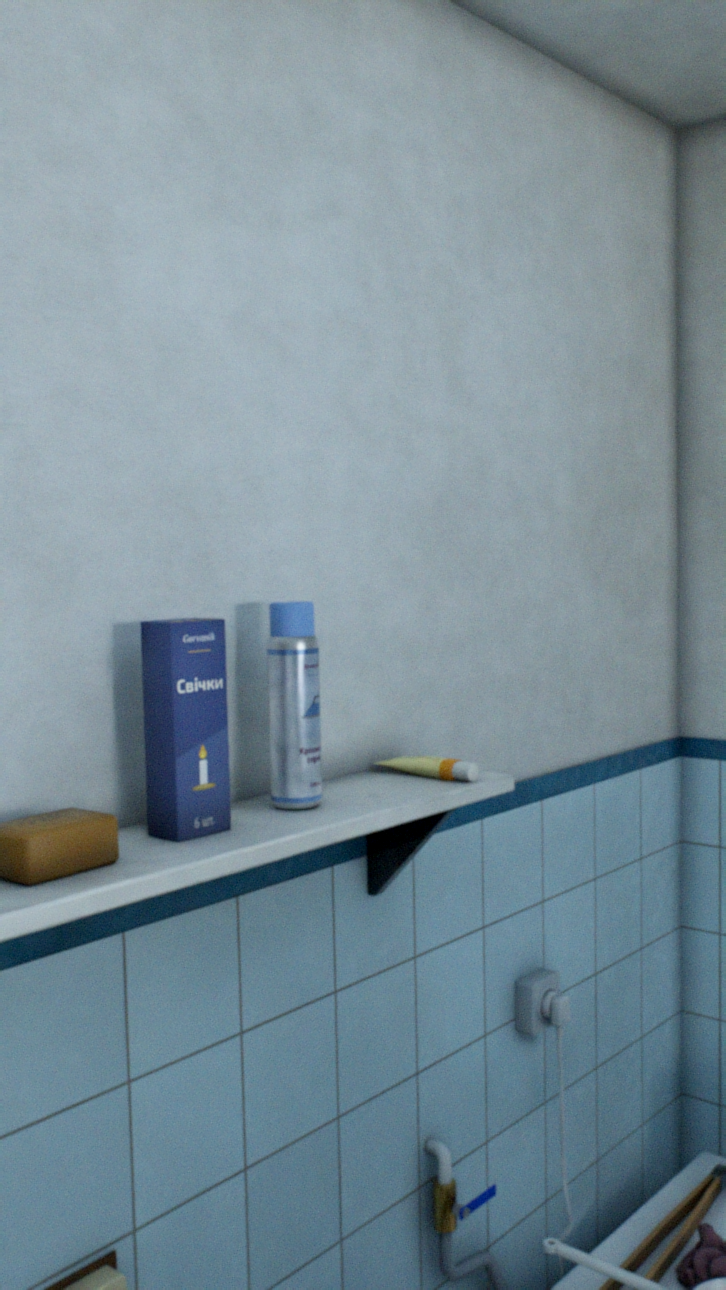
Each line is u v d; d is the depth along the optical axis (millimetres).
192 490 1208
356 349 1393
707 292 1974
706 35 1624
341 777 1387
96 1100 1130
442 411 1523
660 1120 2041
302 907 1340
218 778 1116
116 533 1137
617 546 1881
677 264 2004
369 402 1413
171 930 1194
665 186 1967
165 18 1163
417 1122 1516
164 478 1180
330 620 1373
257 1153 1298
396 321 1447
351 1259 1425
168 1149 1200
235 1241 1276
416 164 1467
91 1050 1124
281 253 1294
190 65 1189
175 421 1188
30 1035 1072
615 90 1811
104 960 1132
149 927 1173
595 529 1827
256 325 1269
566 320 1744
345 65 1363
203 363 1214
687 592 2033
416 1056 1510
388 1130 1471
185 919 1208
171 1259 1208
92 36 1099
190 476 1205
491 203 1591
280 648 1197
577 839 1799
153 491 1170
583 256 1775
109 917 1135
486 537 1606
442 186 1508
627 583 1910
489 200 1587
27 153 1051
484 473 1598
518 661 1675
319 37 1329
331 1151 1391
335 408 1368
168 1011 1195
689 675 2041
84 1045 1118
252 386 1267
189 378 1200
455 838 1559
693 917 2063
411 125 1457
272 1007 1308
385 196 1424
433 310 1502
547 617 1730
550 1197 1771
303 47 1310
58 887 943
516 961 1680
